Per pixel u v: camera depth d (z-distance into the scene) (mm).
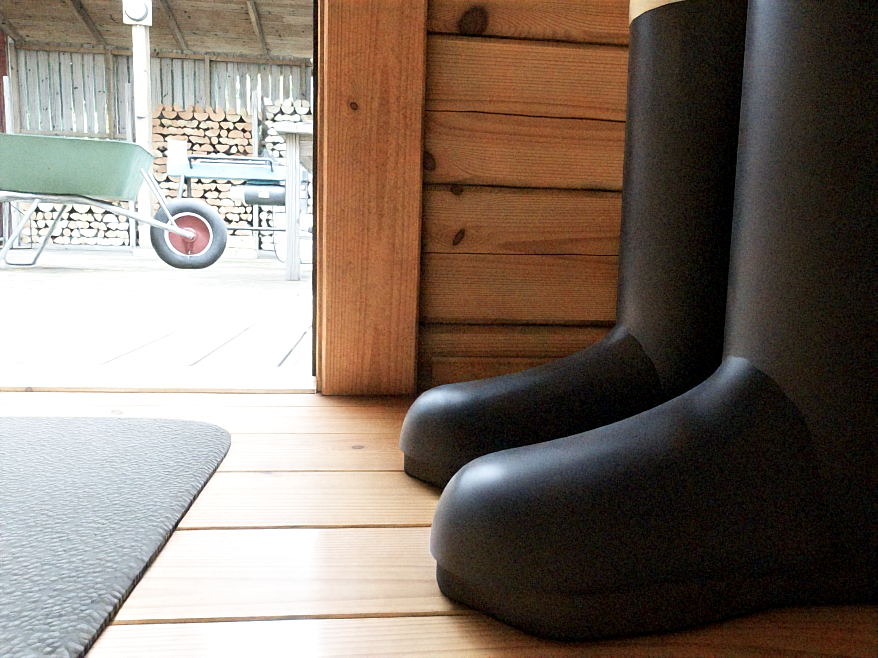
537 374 460
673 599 283
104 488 409
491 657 267
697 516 292
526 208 719
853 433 298
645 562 286
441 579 310
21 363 829
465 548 289
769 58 305
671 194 420
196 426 549
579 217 726
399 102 671
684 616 286
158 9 6683
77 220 6575
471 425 435
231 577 324
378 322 702
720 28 395
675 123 413
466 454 432
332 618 292
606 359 450
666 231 425
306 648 269
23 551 325
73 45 7046
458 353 735
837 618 304
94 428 534
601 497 289
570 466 301
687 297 424
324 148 673
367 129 672
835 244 290
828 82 284
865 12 274
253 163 4545
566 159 715
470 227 716
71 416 569
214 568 332
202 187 6643
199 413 622
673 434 309
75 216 6564
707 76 401
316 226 759
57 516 366
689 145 411
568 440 325
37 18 6818
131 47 7107
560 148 713
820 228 293
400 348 709
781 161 301
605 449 308
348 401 688
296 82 7335
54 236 6676
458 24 685
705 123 406
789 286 303
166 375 762
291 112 6963
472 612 300
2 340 1005
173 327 1206
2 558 317
